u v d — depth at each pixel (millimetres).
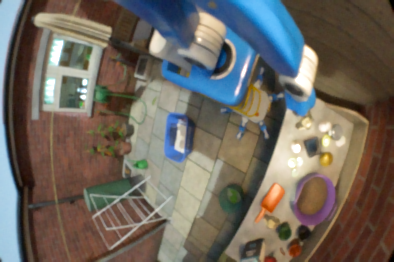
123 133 2806
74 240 1162
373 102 251
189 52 313
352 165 373
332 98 612
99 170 2675
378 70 123
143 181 2466
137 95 2857
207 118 1957
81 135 2123
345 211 331
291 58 146
